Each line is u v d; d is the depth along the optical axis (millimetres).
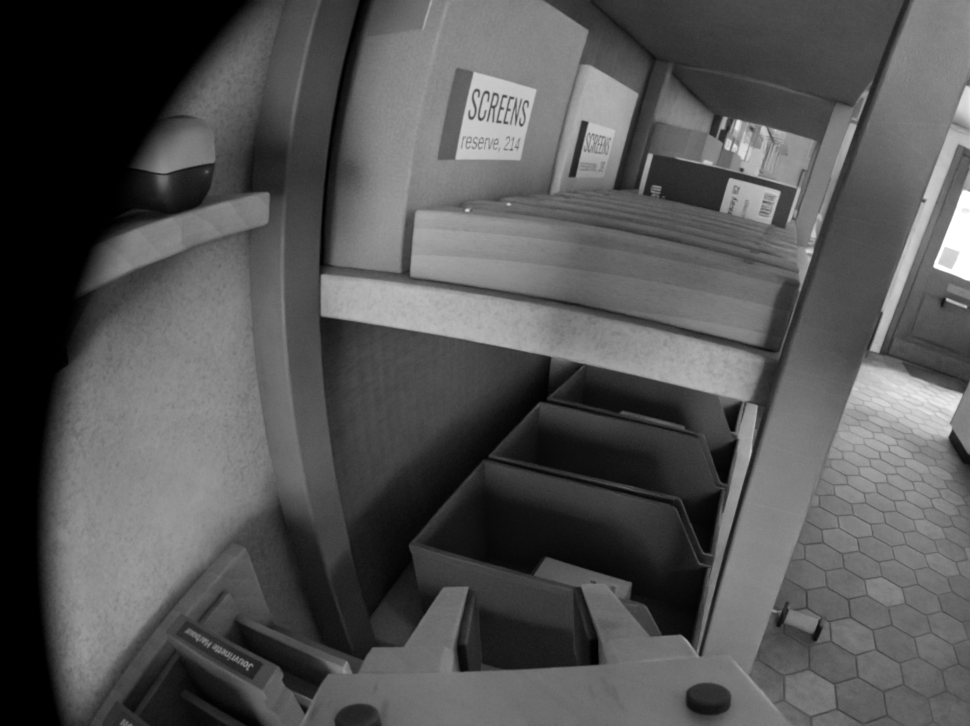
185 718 157
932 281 4819
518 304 250
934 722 1614
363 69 165
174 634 145
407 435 420
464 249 237
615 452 617
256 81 116
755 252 313
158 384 139
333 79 147
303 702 200
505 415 658
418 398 423
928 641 1919
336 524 304
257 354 205
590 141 443
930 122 184
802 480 280
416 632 87
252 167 150
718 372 281
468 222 229
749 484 280
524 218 242
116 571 123
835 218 208
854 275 222
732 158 1222
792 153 4090
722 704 68
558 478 472
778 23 411
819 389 252
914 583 2188
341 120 180
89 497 99
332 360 280
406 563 467
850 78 573
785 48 501
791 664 1634
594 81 382
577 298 262
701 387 285
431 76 183
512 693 64
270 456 243
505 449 498
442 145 227
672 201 555
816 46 466
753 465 274
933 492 2949
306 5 98
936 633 1970
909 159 193
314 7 101
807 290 226
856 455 3019
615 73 563
